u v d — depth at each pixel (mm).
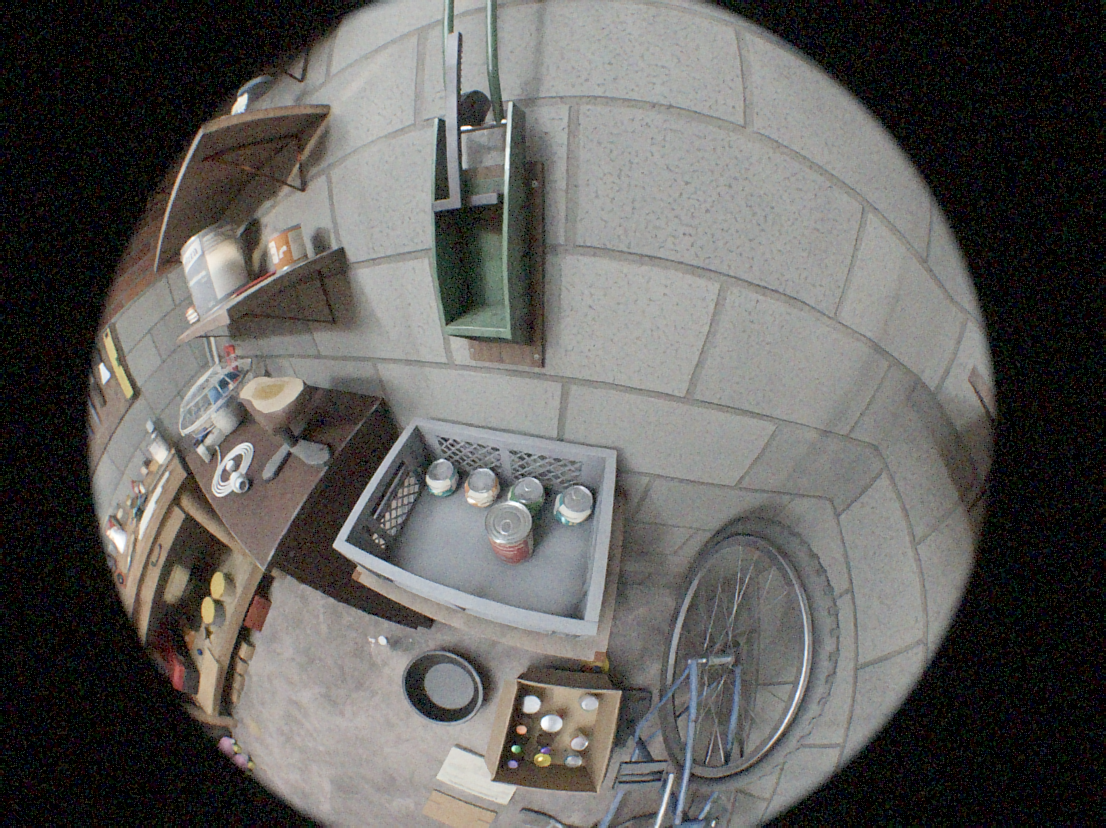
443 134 176
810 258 198
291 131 131
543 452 495
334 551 459
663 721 418
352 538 359
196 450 391
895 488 234
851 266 169
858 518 333
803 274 217
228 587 573
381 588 420
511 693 579
